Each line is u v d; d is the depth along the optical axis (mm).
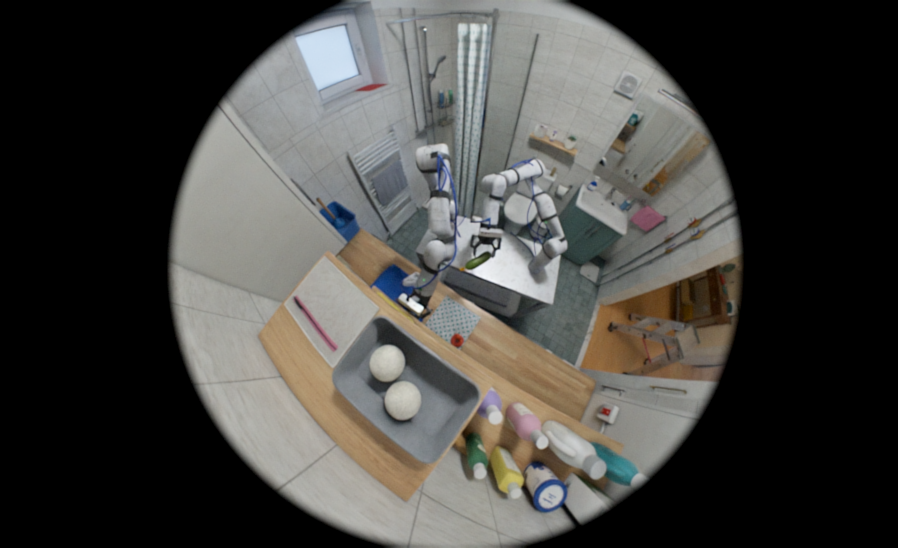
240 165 253
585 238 1679
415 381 287
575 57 802
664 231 1205
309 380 278
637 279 1353
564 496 282
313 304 339
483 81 813
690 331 990
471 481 325
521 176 702
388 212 1843
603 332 1732
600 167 1364
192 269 232
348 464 206
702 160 701
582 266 2075
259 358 262
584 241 1724
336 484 158
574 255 1973
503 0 672
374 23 636
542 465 391
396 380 286
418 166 509
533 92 1198
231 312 281
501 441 457
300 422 218
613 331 1730
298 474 135
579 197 1495
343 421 251
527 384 812
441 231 520
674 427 301
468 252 1149
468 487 298
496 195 652
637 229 1528
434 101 1492
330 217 1220
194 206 198
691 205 934
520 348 895
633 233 1594
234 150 226
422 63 1094
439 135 1891
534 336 1744
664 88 593
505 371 845
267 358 282
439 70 1266
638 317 1637
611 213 1528
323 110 806
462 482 309
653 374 1462
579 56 782
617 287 1612
